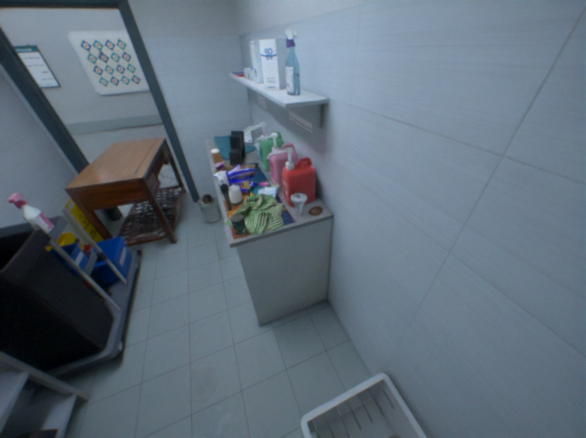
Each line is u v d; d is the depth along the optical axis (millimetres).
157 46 2131
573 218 408
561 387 494
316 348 1590
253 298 1503
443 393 856
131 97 3255
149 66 2175
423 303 829
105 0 1849
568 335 459
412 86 639
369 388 1144
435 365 857
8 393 1013
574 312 441
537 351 520
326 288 1796
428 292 791
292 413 1313
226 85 2517
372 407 1300
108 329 1561
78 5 1823
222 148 2209
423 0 551
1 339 1147
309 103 1031
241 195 1443
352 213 1136
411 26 596
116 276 1891
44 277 1169
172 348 1620
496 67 454
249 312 1821
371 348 1344
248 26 1945
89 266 1526
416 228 765
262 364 1521
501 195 505
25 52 2657
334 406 1086
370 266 1109
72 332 1289
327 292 1843
